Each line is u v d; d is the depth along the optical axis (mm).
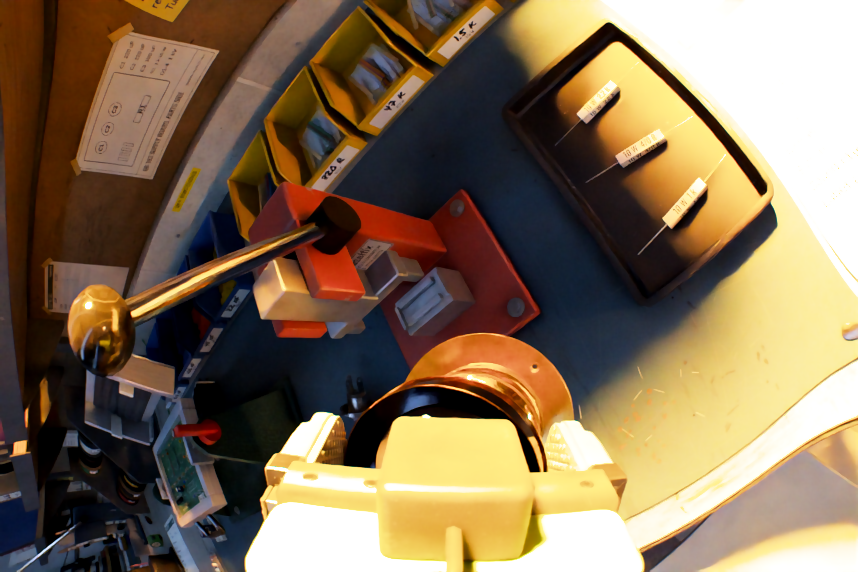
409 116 512
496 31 444
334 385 556
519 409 180
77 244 678
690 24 304
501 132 434
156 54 484
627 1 347
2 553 1345
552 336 389
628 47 346
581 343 372
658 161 333
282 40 571
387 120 531
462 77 469
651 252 335
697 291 312
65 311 785
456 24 441
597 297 366
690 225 315
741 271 288
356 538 94
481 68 454
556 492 116
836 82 225
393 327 486
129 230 755
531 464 174
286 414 586
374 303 352
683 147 318
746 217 268
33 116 383
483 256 424
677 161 322
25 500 895
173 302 180
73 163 529
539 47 411
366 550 90
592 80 371
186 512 570
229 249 696
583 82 377
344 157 560
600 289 365
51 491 1522
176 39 487
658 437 320
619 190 355
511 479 87
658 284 330
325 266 300
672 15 316
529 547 92
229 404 731
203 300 721
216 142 674
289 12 531
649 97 336
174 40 486
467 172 456
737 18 269
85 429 817
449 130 474
